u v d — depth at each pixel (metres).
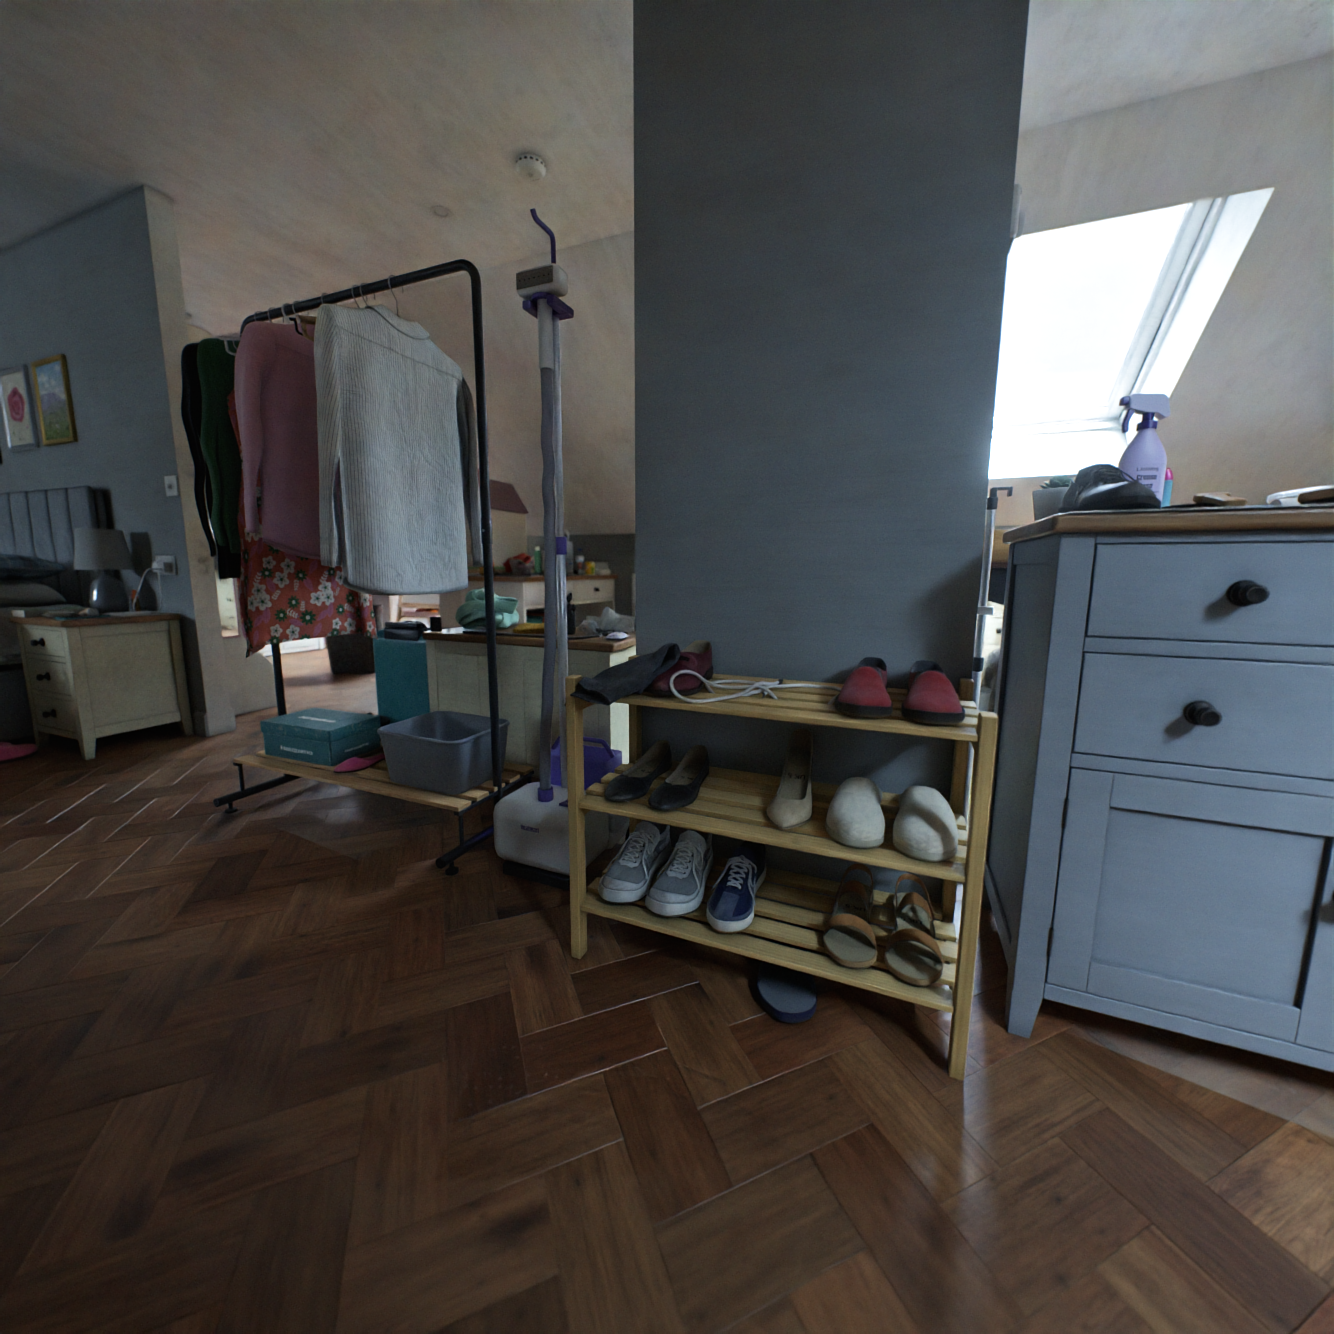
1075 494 0.955
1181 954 0.853
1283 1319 0.591
